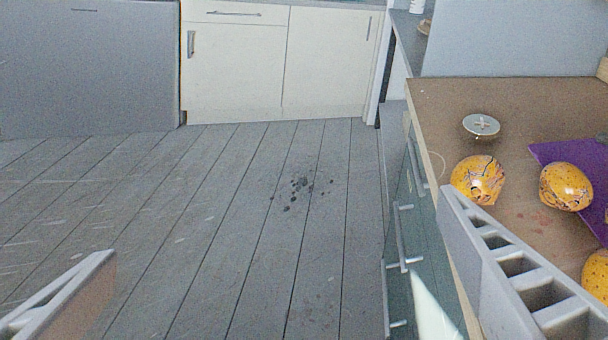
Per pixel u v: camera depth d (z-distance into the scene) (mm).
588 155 604
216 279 942
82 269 80
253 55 1533
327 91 1709
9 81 1239
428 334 542
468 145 586
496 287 80
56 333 69
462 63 884
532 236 415
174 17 1352
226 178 1306
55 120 1326
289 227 1136
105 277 83
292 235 1108
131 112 1407
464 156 554
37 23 1212
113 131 1407
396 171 1248
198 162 1367
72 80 1303
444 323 488
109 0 1261
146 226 1066
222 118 1639
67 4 1223
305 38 1586
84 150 1342
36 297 72
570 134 676
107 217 1077
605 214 443
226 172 1336
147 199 1163
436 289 536
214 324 839
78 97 1327
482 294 86
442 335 486
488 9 857
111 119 1391
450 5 817
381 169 1484
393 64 1743
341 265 1033
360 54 1704
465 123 615
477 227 107
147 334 800
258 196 1244
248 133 1596
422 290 601
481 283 87
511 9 880
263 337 827
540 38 944
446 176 499
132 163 1312
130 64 1350
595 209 472
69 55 1274
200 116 1602
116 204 1127
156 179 1252
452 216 108
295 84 1641
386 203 1299
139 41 1335
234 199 1215
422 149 584
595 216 459
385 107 1703
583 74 1048
